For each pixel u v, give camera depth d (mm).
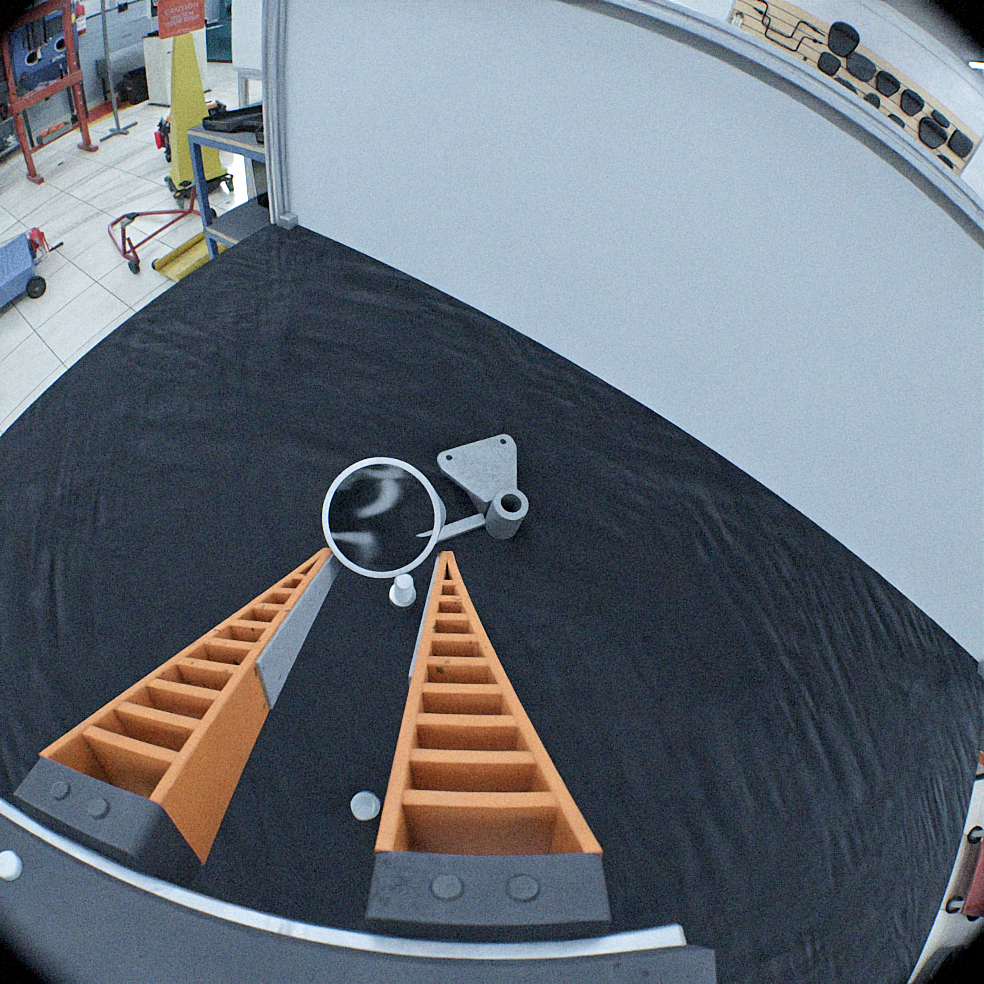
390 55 532
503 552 627
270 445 641
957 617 659
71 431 585
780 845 474
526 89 503
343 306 796
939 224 337
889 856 461
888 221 380
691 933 406
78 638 457
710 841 474
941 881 423
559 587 617
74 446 575
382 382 727
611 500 696
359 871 409
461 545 621
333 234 879
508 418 734
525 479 687
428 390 734
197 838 68
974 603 613
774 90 354
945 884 418
